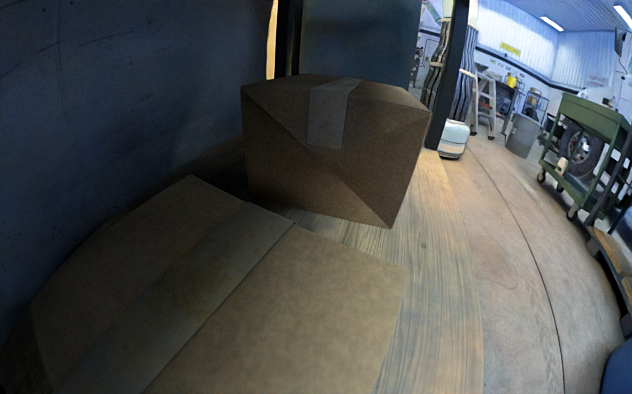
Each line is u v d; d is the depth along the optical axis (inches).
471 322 7.55
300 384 2.78
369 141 10.18
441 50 37.54
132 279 3.83
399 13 23.61
